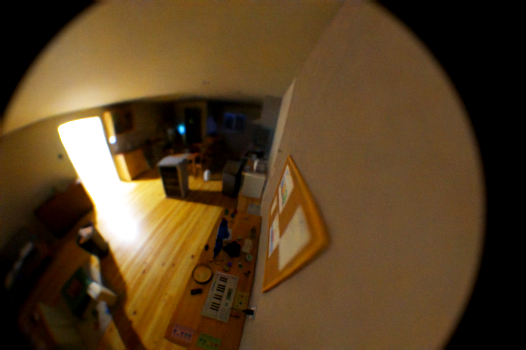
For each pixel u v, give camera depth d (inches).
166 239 71.98
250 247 43.85
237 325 24.78
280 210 24.95
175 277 55.53
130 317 34.70
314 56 12.70
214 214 94.95
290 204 19.35
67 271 34.89
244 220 54.90
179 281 54.40
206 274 34.91
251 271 37.52
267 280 19.79
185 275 57.46
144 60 19.36
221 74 40.44
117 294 40.02
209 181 132.16
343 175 7.88
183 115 162.80
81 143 74.55
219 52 21.39
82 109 44.41
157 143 133.24
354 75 4.98
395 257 2.80
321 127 12.29
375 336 2.00
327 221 9.19
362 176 5.79
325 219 9.57
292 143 27.04
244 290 32.56
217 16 7.78
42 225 34.03
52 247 38.42
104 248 51.54
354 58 4.15
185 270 59.54
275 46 15.75
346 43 4.12
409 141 2.32
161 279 52.98
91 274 41.25
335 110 8.90
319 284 7.60
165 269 57.57
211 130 193.88
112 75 21.06
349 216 6.63
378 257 3.70
